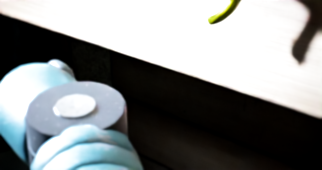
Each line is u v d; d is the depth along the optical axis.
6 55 2.608
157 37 0.555
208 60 0.515
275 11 0.460
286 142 1.764
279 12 0.458
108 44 0.606
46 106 0.172
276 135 1.786
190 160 2.051
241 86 0.494
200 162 2.020
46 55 2.574
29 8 0.697
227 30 0.496
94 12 0.614
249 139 1.860
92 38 0.623
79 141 0.160
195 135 2.019
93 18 0.617
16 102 0.180
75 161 0.154
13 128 0.178
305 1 0.441
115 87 2.279
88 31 0.626
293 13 0.450
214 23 0.440
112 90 0.177
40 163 0.160
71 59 2.461
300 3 0.444
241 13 0.483
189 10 0.523
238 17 0.486
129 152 0.162
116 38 0.596
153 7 0.553
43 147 0.164
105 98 0.174
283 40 0.459
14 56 2.624
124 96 2.261
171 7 0.537
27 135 0.171
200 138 2.004
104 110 0.170
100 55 2.315
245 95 1.847
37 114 0.170
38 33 2.595
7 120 0.181
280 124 1.771
